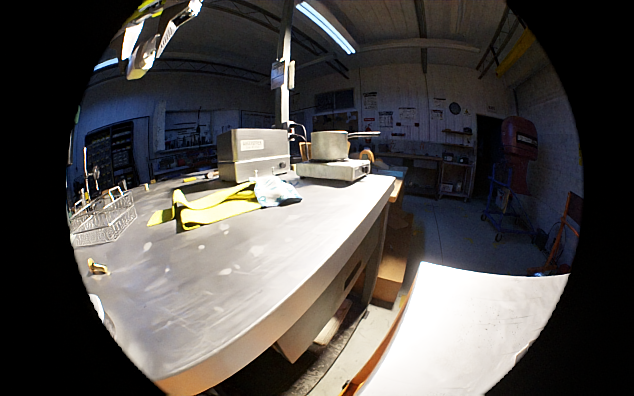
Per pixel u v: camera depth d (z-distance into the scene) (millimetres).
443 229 1749
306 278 136
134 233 143
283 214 284
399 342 65
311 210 302
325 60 2662
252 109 4368
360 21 1639
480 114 2232
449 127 2798
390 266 977
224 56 1869
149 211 250
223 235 201
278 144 650
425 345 55
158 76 1601
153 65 1175
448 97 2599
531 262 508
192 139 2939
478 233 1459
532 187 1057
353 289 1029
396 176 1171
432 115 2948
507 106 1658
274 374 329
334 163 529
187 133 2766
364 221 270
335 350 494
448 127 2813
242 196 351
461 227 1705
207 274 121
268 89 4697
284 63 757
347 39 1429
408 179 3639
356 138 4107
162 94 1908
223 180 601
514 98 1259
